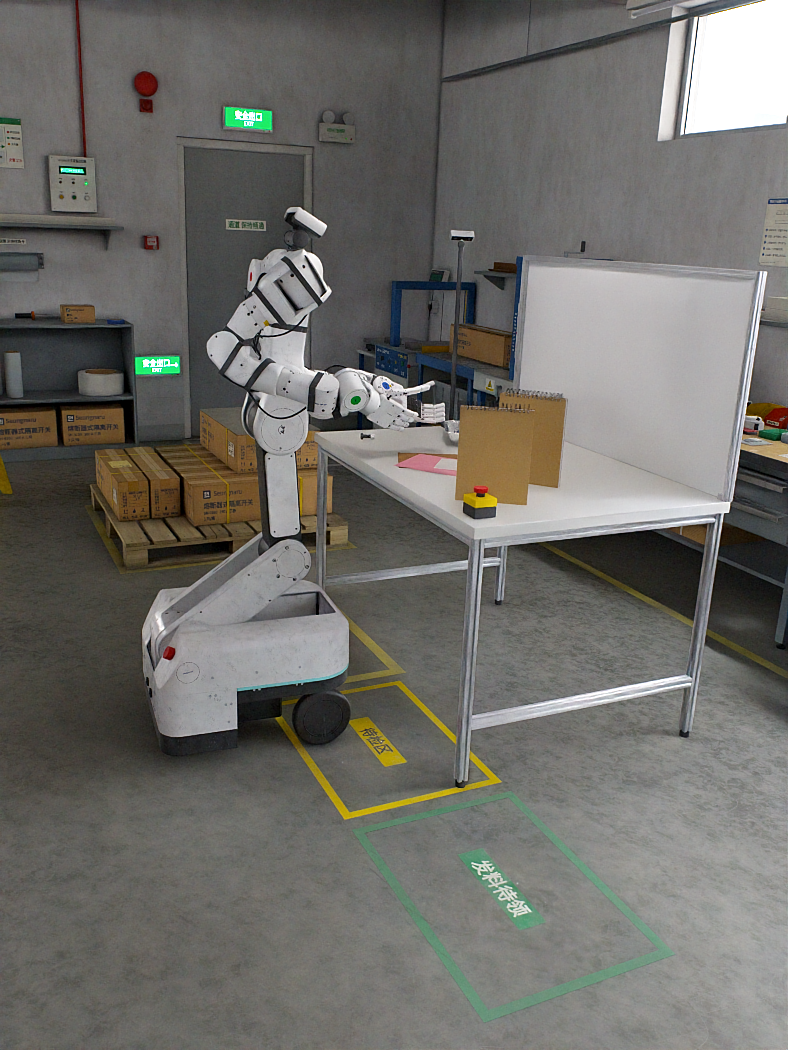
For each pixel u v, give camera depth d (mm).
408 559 4638
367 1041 1870
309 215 2635
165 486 4664
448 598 4162
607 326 3299
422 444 3439
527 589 4305
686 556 4846
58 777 2713
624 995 2010
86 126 6162
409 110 7040
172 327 6763
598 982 2042
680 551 4921
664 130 5053
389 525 5163
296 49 6577
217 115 6482
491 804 2666
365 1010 1945
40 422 6235
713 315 2831
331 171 6924
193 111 6410
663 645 3764
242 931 2149
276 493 2842
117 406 6491
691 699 3027
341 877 2341
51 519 5036
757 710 3267
